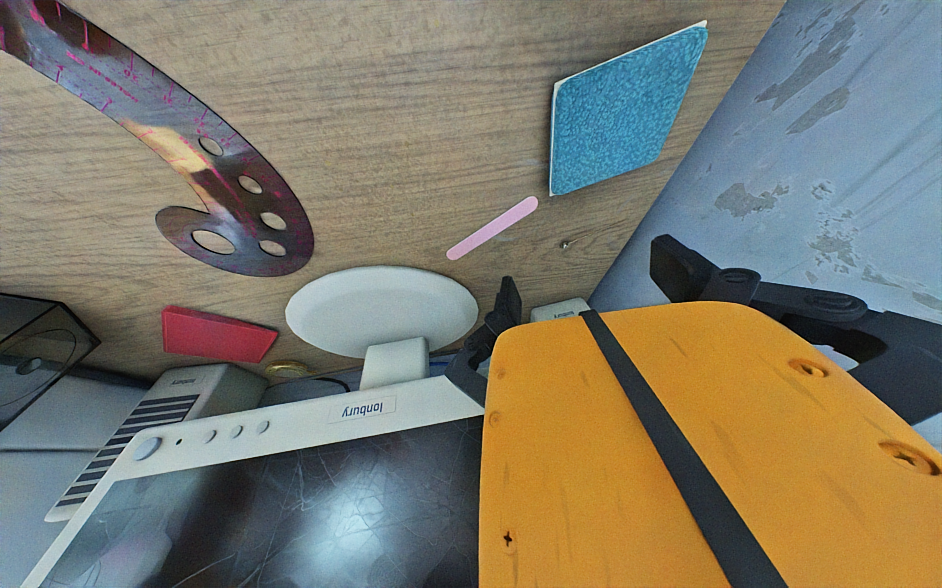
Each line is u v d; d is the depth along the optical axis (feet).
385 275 0.539
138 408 0.682
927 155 0.245
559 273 0.695
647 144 0.358
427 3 0.240
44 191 0.319
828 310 0.198
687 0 0.265
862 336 0.182
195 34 0.232
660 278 0.376
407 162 0.369
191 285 0.505
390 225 0.461
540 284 0.729
